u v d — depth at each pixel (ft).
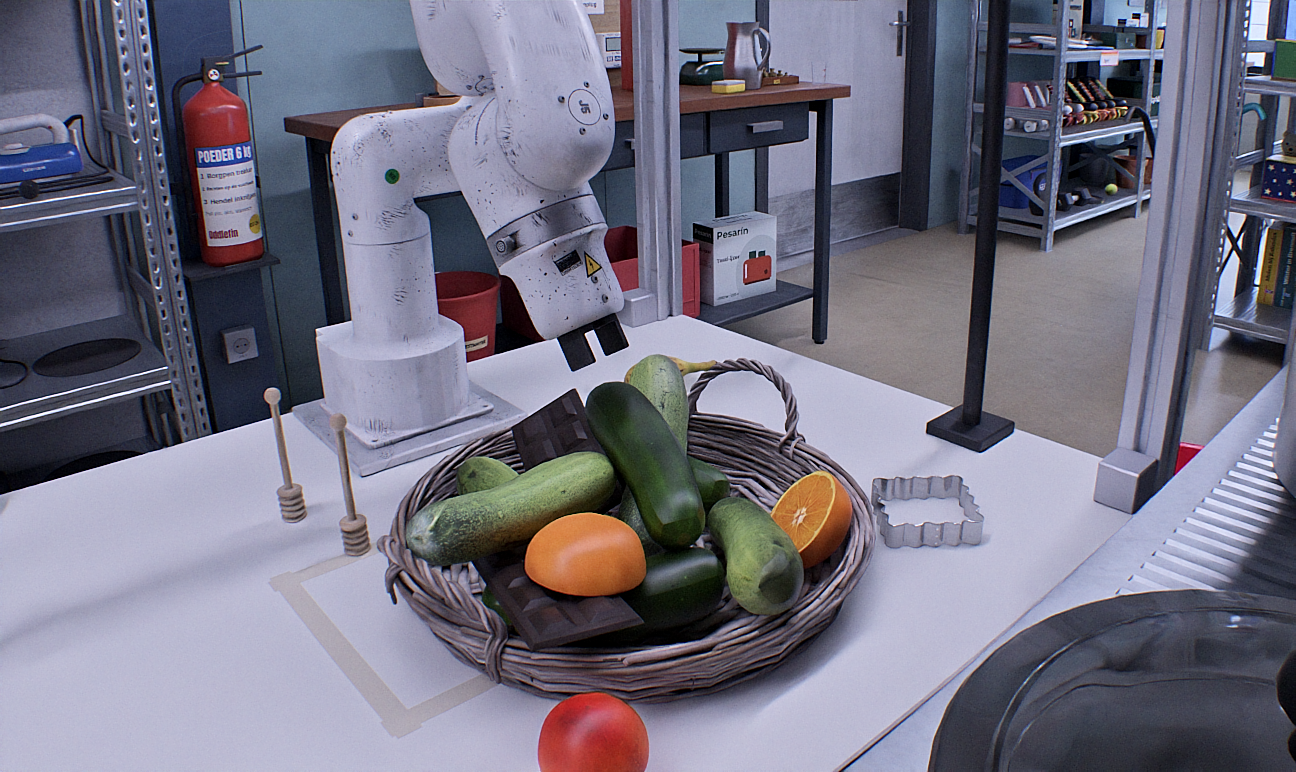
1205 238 2.267
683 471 1.964
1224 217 9.883
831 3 13.746
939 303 12.120
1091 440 8.250
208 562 2.119
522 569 1.797
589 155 1.845
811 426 2.894
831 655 1.852
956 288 12.755
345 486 2.138
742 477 2.558
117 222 6.933
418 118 2.659
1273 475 1.652
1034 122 14.652
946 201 16.360
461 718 1.663
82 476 2.500
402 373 2.678
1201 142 2.144
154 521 2.286
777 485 2.480
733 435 2.572
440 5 1.907
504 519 1.800
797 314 11.713
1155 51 16.288
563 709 1.480
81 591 1.973
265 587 2.035
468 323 7.928
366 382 2.676
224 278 7.712
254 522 2.305
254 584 2.044
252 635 1.865
